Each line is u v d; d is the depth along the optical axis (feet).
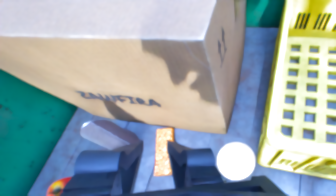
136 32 0.559
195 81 0.713
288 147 0.669
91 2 0.656
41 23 0.649
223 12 0.661
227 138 1.292
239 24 1.052
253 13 1.546
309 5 1.254
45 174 1.386
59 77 0.909
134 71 0.719
